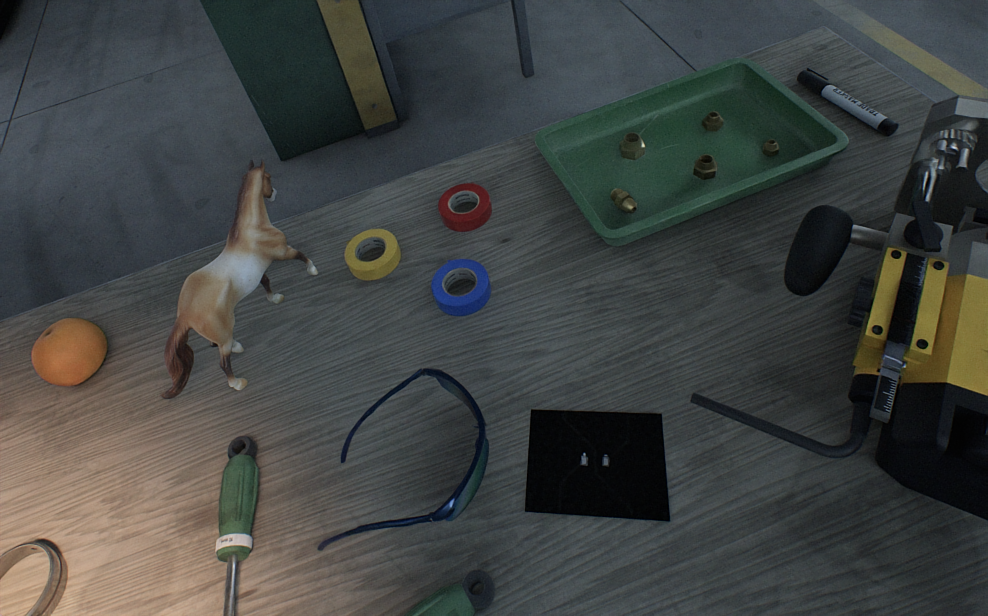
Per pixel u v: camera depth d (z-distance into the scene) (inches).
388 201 33.73
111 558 23.72
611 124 33.89
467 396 23.76
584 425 23.76
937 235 20.14
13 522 25.38
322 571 22.10
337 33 77.74
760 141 31.62
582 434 23.55
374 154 86.21
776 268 26.85
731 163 30.99
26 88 116.14
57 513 25.30
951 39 80.99
